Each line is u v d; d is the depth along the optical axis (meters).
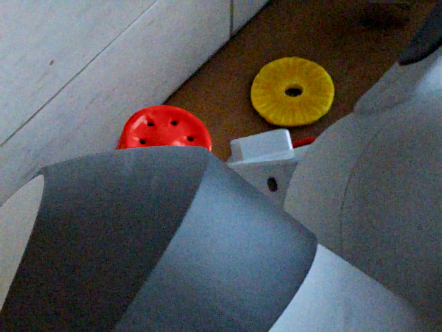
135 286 0.148
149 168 0.173
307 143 0.732
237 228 0.162
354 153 0.260
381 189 0.240
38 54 0.610
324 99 0.764
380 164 0.244
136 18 0.680
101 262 0.153
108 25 0.653
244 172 0.374
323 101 0.764
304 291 0.164
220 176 0.172
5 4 0.547
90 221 0.161
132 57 0.713
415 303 0.226
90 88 0.695
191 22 0.749
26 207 0.175
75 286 0.152
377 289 0.181
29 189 0.184
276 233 0.169
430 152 0.225
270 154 0.403
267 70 0.789
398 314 0.175
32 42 0.595
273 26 0.818
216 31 0.797
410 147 0.238
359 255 0.246
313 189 0.277
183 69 0.798
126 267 0.151
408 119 0.248
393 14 0.779
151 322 0.147
